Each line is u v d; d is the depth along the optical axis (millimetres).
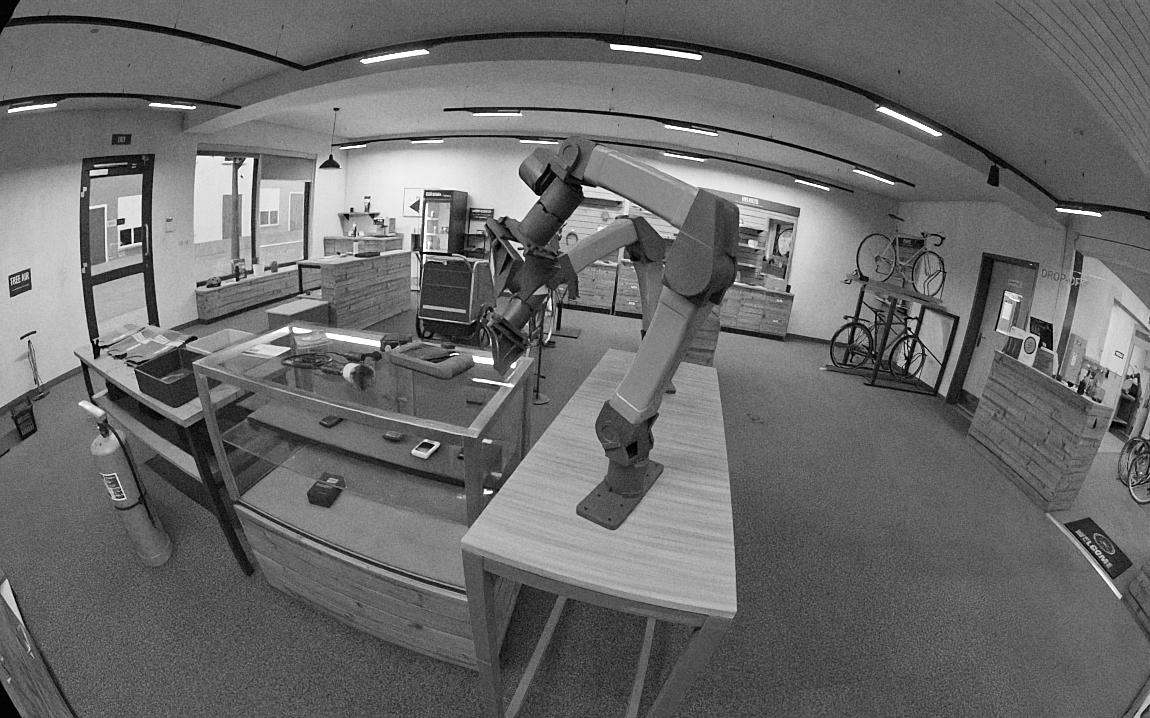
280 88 2560
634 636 1297
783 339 6173
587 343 4799
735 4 1647
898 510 2064
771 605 1441
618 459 582
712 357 3471
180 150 2818
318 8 1603
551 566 468
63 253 1469
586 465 699
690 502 623
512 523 535
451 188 6403
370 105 4192
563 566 471
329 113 4312
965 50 1110
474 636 563
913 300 4462
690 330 502
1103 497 1700
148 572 856
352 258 4093
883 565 1613
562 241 6480
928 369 4692
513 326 847
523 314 861
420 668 1033
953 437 3168
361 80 2615
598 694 1049
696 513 596
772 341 6107
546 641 1120
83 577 563
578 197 590
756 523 1985
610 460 614
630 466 590
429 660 1073
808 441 2949
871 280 4488
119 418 1058
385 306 4780
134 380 943
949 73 1417
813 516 2043
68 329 1689
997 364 2735
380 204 6600
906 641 1129
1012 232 2965
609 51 2343
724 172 5869
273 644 907
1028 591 1133
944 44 1177
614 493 614
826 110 2354
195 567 1029
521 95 4037
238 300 4296
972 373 3907
